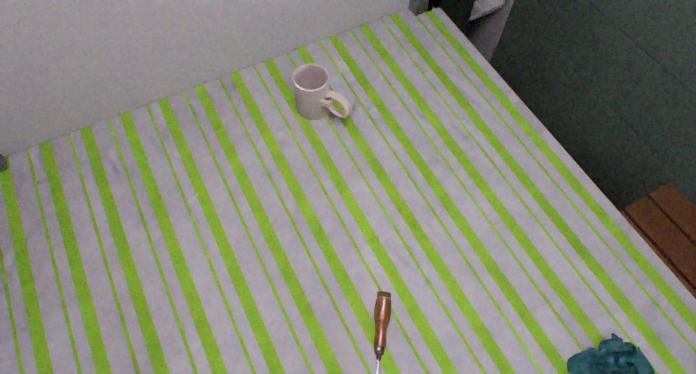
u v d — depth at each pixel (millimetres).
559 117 1715
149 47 951
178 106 1068
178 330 832
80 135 1028
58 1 793
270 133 1035
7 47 815
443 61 1140
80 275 878
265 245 910
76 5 813
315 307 853
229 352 815
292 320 842
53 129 1003
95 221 931
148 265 888
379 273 885
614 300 864
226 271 884
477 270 889
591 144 1630
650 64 1292
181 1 902
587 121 1598
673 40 1203
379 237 919
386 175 986
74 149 1011
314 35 1147
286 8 1038
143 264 889
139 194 960
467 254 904
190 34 973
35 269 883
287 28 1087
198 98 1080
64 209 943
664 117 1326
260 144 1021
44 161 996
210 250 904
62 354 811
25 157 1000
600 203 959
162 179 977
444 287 873
